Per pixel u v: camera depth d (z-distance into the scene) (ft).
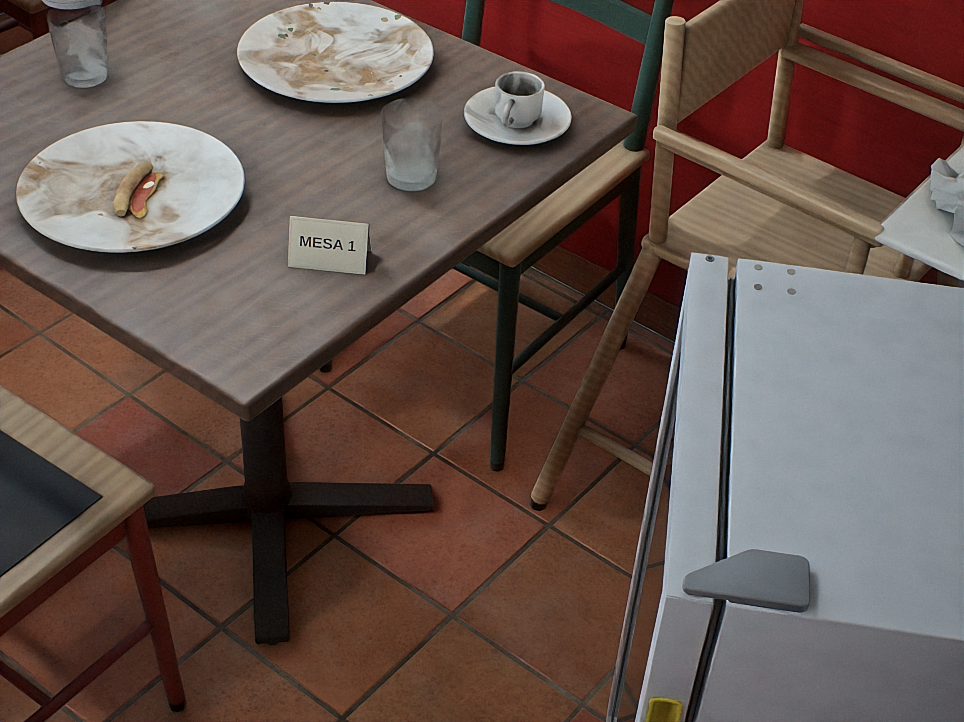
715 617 4.055
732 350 4.824
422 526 7.828
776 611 3.930
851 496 4.265
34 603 5.671
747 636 4.009
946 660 3.951
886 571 4.055
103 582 7.429
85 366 8.641
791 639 3.990
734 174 6.127
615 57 8.218
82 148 5.913
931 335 4.838
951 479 4.338
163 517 7.626
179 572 7.505
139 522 5.968
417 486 7.926
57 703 6.080
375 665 7.135
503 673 7.138
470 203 5.853
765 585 3.953
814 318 4.873
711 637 4.115
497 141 6.115
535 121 6.287
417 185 5.927
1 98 6.259
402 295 5.439
